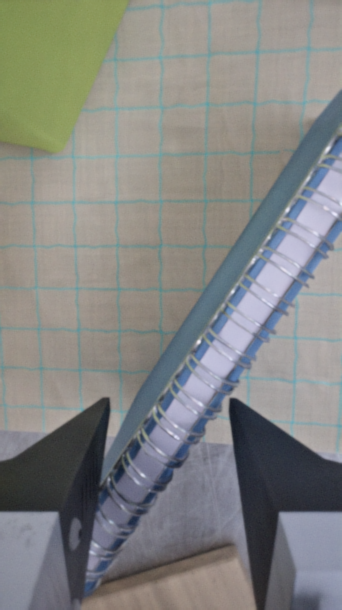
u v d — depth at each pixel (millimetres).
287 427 264
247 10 233
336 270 247
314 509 78
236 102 240
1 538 69
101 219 259
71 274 266
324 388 258
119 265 262
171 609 277
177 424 111
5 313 275
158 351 267
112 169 254
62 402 280
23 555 66
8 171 261
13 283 272
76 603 85
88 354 273
